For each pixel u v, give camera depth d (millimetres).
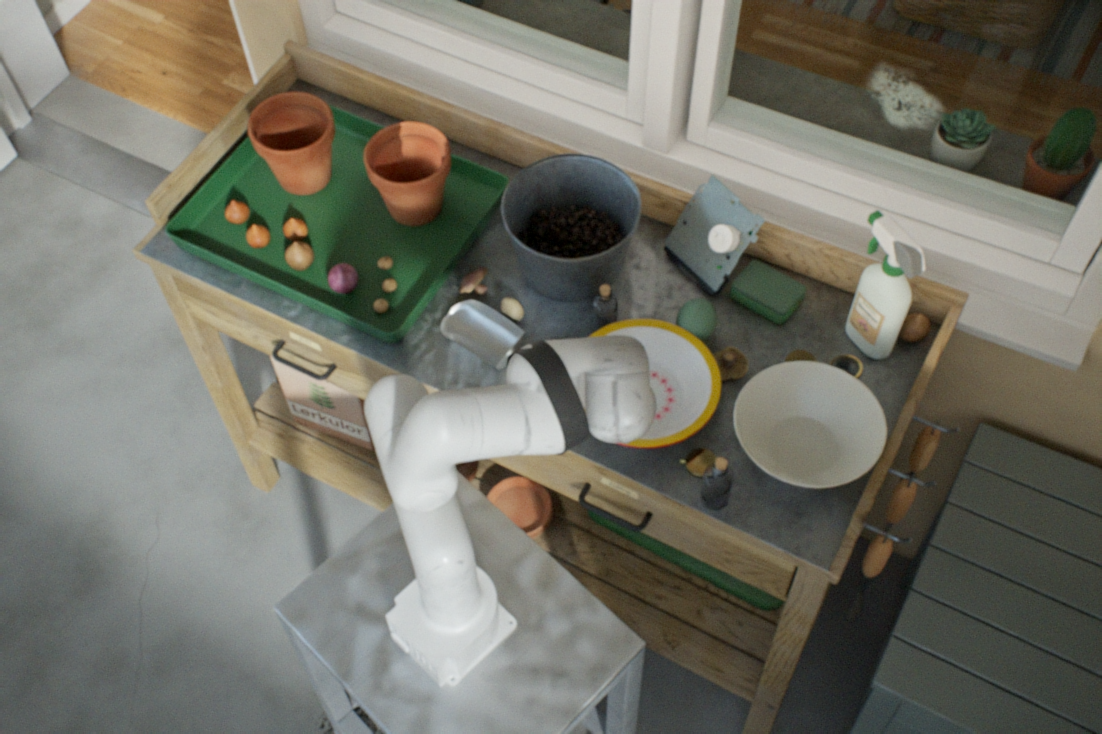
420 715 1667
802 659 2360
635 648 1705
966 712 1735
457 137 2052
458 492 1855
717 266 1828
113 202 3102
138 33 3450
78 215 3082
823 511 1648
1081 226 1724
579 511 2315
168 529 2577
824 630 2391
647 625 2183
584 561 2257
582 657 1701
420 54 2122
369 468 2389
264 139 1967
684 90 1908
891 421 1721
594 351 1345
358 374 1904
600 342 1356
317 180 1982
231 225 1976
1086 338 1799
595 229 1936
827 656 2362
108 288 2948
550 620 1733
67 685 2400
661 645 2161
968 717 1731
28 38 3199
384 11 2119
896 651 1785
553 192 1906
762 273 1838
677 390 1758
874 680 1763
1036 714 1731
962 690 1752
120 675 2405
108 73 3364
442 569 1498
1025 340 1802
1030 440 2013
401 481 1326
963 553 1866
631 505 1763
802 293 1814
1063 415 1930
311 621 1749
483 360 1810
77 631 2461
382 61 2158
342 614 1753
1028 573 1845
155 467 2663
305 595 1772
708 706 2316
